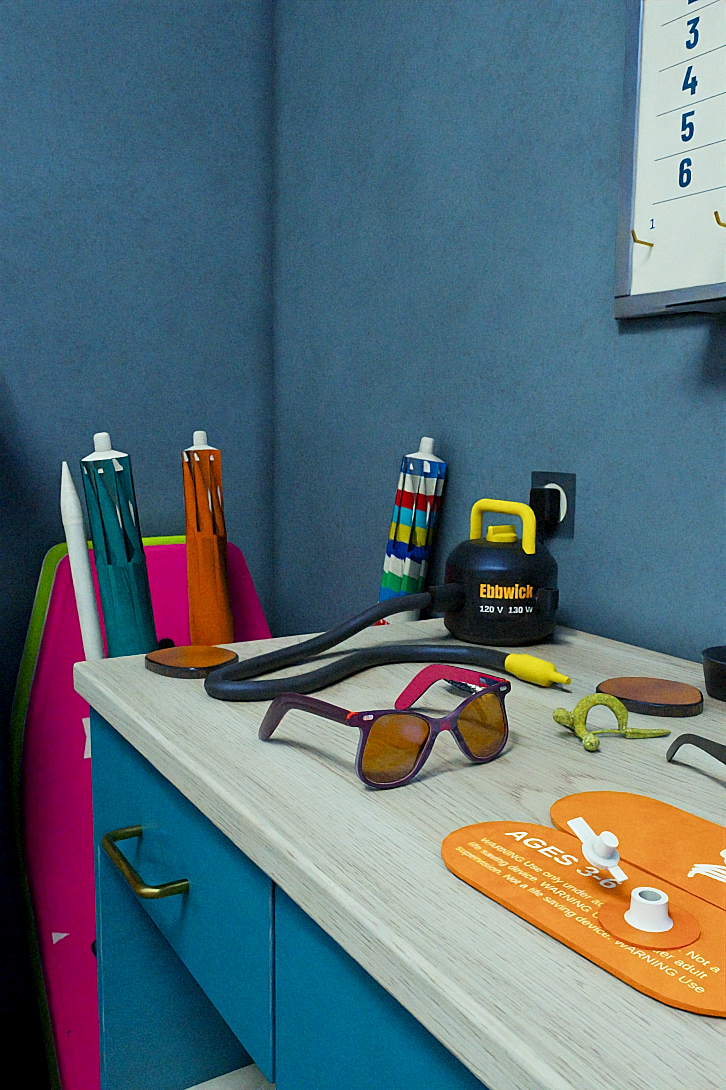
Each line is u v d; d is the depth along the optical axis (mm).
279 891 562
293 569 1740
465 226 1245
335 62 1505
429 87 1295
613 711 706
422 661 934
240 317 1720
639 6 956
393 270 1398
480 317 1230
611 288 1032
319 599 1660
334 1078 514
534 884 472
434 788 609
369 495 1494
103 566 1147
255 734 711
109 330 1600
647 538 1010
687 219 926
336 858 510
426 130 1307
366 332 1473
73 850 1455
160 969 982
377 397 1456
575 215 1072
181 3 1598
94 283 1578
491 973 405
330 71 1520
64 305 1557
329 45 1518
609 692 795
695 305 864
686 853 508
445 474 1316
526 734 717
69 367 1573
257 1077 1033
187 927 708
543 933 437
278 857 531
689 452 956
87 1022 1453
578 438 1089
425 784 616
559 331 1106
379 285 1433
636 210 980
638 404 1009
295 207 1650
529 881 476
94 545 1153
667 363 973
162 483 1680
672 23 927
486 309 1218
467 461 1271
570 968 409
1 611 1562
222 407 1722
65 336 1563
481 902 465
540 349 1135
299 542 1713
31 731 1436
